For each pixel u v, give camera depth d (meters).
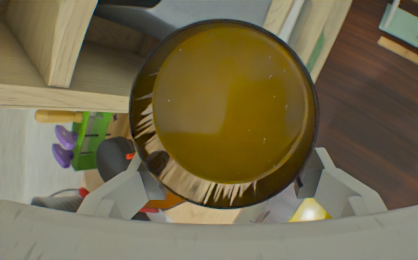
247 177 0.105
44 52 0.151
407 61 0.867
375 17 0.930
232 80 0.095
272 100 0.095
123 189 0.085
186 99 0.101
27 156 0.498
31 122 0.472
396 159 0.913
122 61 0.395
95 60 0.301
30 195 0.551
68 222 0.058
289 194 1.190
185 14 0.242
